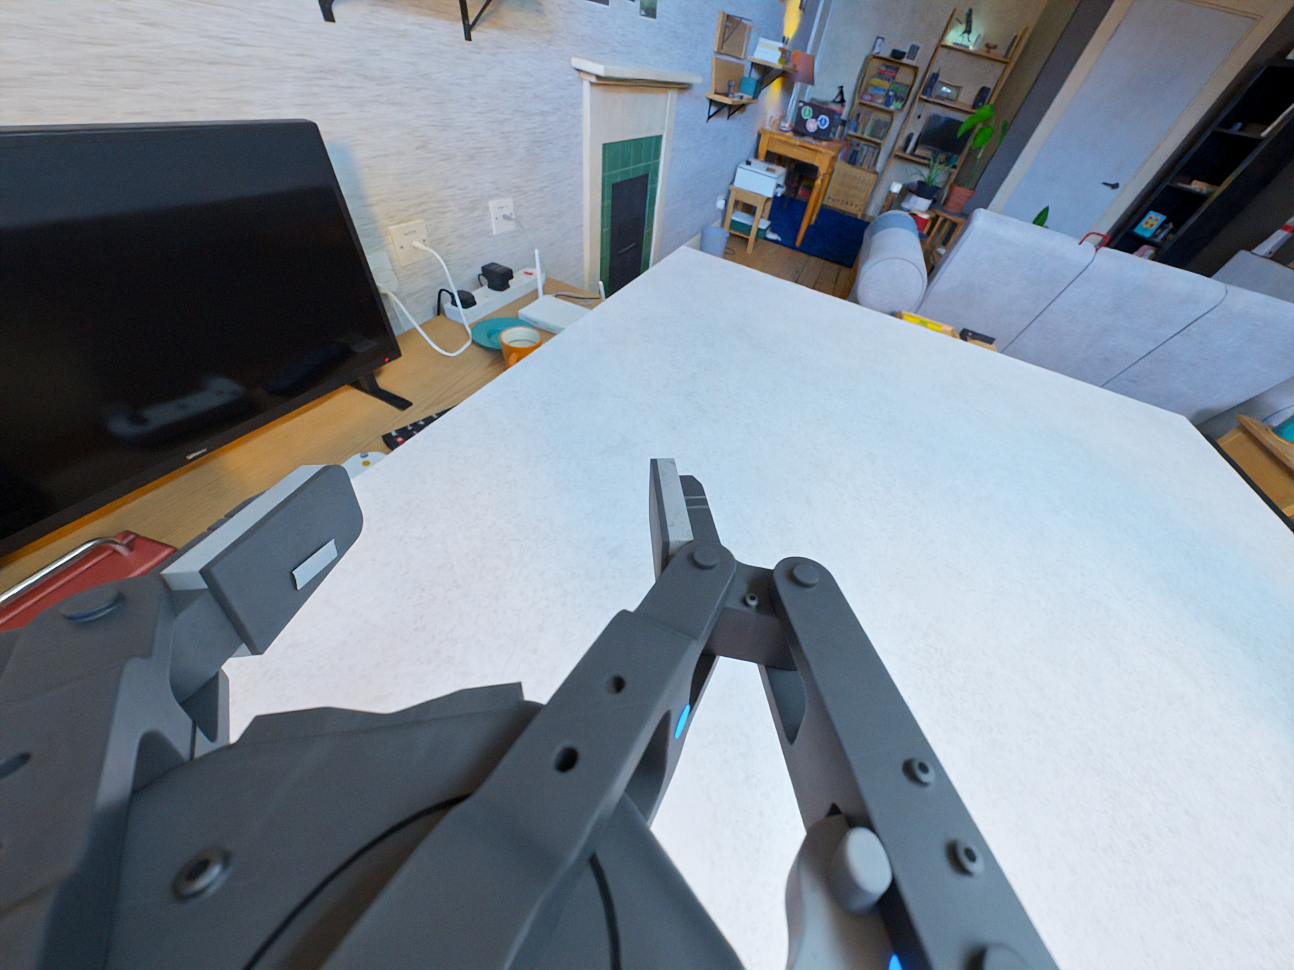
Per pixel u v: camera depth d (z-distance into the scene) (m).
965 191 3.561
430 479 0.423
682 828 0.274
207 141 0.473
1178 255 3.225
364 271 0.686
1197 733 0.394
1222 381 1.584
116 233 0.439
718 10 1.906
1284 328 1.390
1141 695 0.411
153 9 0.512
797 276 3.139
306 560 0.089
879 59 4.341
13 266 0.392
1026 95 3.327
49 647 0.054
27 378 0.423
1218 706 0.419
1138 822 0.330
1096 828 0.321
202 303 0.521
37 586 0.385
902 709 0.057
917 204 3.692
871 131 4.536
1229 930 0.293
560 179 1.325
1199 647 0.468
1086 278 1.491
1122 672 0.425
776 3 2.596
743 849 0.272
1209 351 1.523
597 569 0.390
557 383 0.570
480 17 0.894
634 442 0.519
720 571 0.077
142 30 0.510
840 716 0.055
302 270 0.605
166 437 0.538
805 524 0.480
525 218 1.244
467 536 0.387
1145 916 0.289
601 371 0.609
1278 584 0.574
